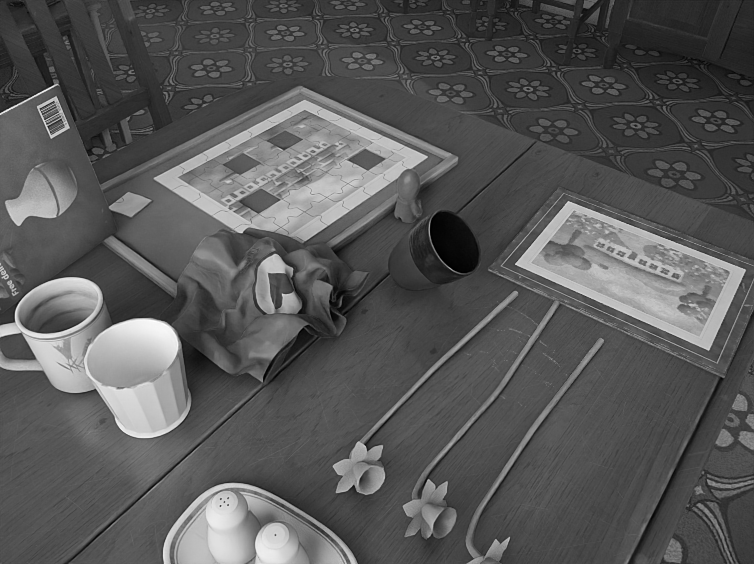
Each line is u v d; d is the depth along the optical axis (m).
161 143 1.038
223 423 0.670
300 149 1.011
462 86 2.727
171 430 0.658
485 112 2.577
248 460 0.635
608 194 0.952
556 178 0.979
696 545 1.337
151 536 0.580
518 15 3.263
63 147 0.742
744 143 2.435
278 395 0.690
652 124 2.526
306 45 2.991
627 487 0.619
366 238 0.875
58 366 0.654
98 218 0.823
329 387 0.698
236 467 0.629
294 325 0.689
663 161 2.343
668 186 2.234
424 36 3.074
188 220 0.888
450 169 0.993
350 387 0.699
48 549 0.570
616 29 2.702
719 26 2.462
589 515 0.598
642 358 0.732
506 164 1.005
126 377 0.677
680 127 2.512
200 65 2.837
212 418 0.669
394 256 0.771
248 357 0.715
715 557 1.320
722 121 2.548
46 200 0.751
